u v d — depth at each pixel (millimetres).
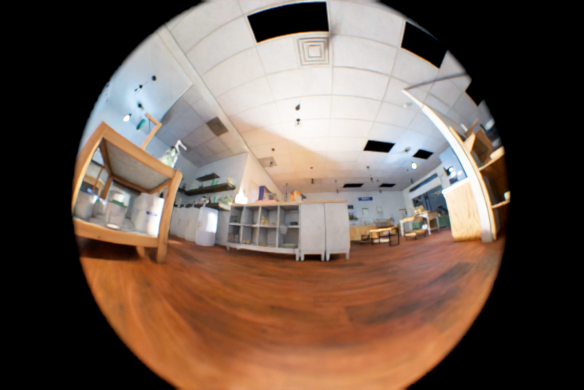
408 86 655
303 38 489
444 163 647
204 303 305
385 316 209
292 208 2069
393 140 2172
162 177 728
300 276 904
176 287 313
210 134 2263
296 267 1206
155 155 1703
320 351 140
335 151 3185
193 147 2563
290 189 6337
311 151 3293
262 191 3781
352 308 347
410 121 1365
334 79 1154
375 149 2730
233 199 2603
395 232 4506
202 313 234
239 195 2705
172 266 517
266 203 1906
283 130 2518
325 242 1590
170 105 940
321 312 364
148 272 263
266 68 1013
